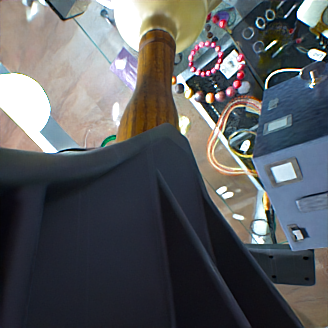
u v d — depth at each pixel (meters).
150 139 0.079
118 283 0.050
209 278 0.055
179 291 0.058
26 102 0.440
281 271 0.414
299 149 0.184
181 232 0.063
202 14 0.138
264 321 0.066
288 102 0.237
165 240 0.065
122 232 0.057
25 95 0.443
